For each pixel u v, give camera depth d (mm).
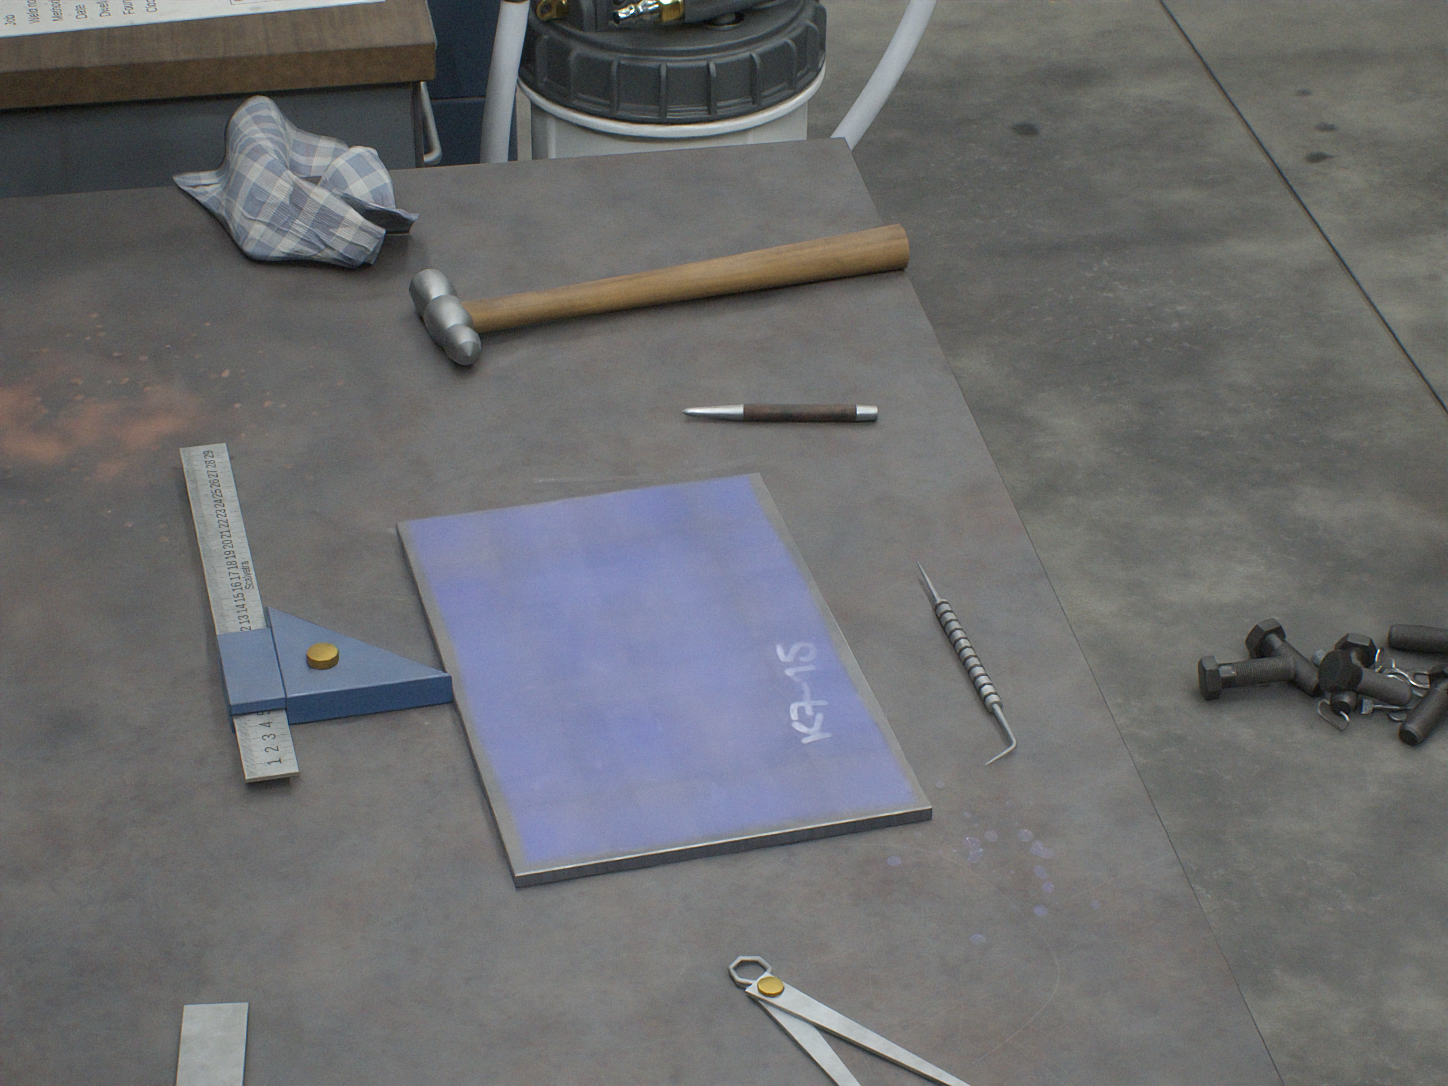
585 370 1850
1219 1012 1402
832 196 2029
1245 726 2983
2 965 1422
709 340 1879
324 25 2117
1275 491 3316
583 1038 1385
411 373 1846
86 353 1863
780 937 1441
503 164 2063
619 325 1893
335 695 1565
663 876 1476
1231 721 2990
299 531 1710
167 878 1472
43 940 1436
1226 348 3557
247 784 1530
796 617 1632
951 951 1434
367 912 1453
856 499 1739
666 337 1882
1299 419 3434
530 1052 1378
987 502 1737
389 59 2101
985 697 1580
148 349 1867
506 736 1548
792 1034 1384
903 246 1938
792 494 1743
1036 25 4252
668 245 1975
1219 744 2960
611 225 1996
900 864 1484
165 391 1828
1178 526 3261
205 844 1493
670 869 1480
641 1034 1388
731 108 2771
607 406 1817
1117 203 3838
